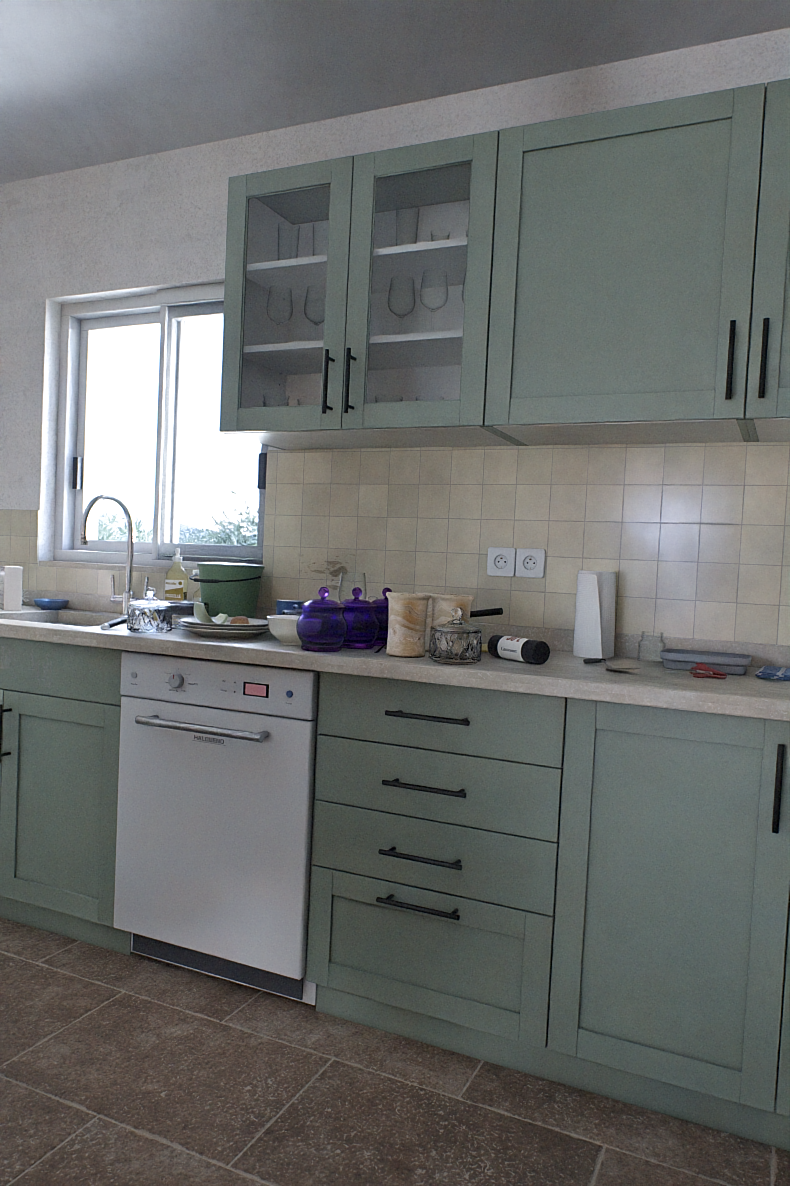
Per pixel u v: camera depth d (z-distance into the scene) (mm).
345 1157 1643
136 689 2293
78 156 3031
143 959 2408
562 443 2376
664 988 1766
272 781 2124
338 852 2071
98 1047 1970
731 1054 1714
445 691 1946
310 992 2181
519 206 2098
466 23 2192
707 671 1909
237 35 2288
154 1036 2025
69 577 3176
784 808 1658
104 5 2189
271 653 2068
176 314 3014
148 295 3095
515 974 1899
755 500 2195
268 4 2154
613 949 1808
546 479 2420
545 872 1858
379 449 2636
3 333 3303
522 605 2457
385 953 2032
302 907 2097
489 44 2275
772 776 1665
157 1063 1918
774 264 1864
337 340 2315
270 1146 1664
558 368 2074
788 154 1848
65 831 2450
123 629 2429
